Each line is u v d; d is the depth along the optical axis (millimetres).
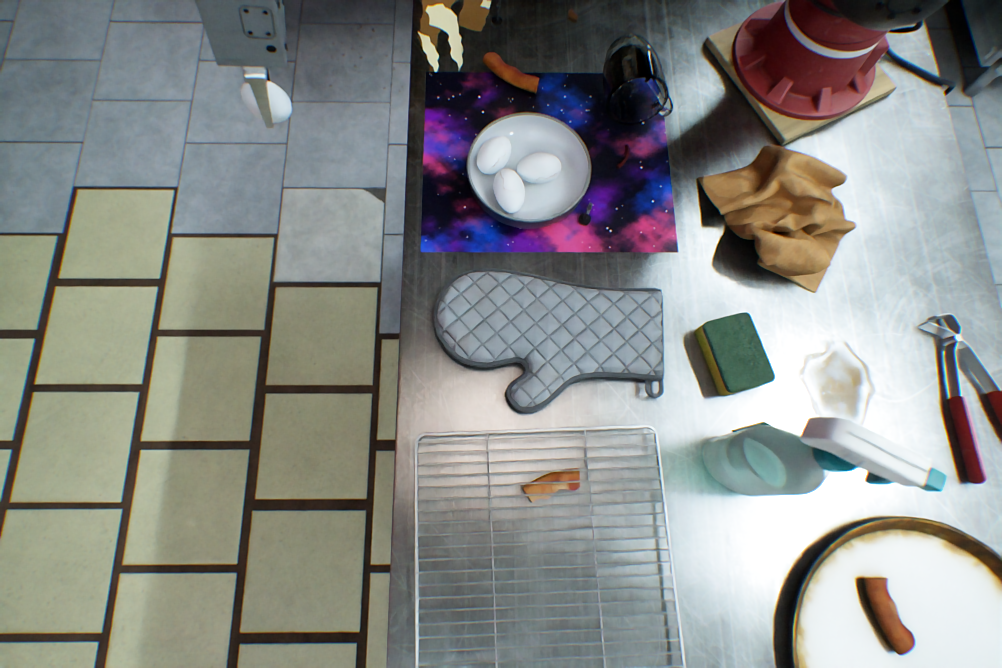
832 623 660
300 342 1676
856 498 700
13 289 1709
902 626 646
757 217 775
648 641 637
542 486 685
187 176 1822
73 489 1553
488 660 645
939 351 753
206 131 1868
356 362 1661
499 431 700
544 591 666
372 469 1579
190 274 1730
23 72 1921
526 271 777
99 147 1846
